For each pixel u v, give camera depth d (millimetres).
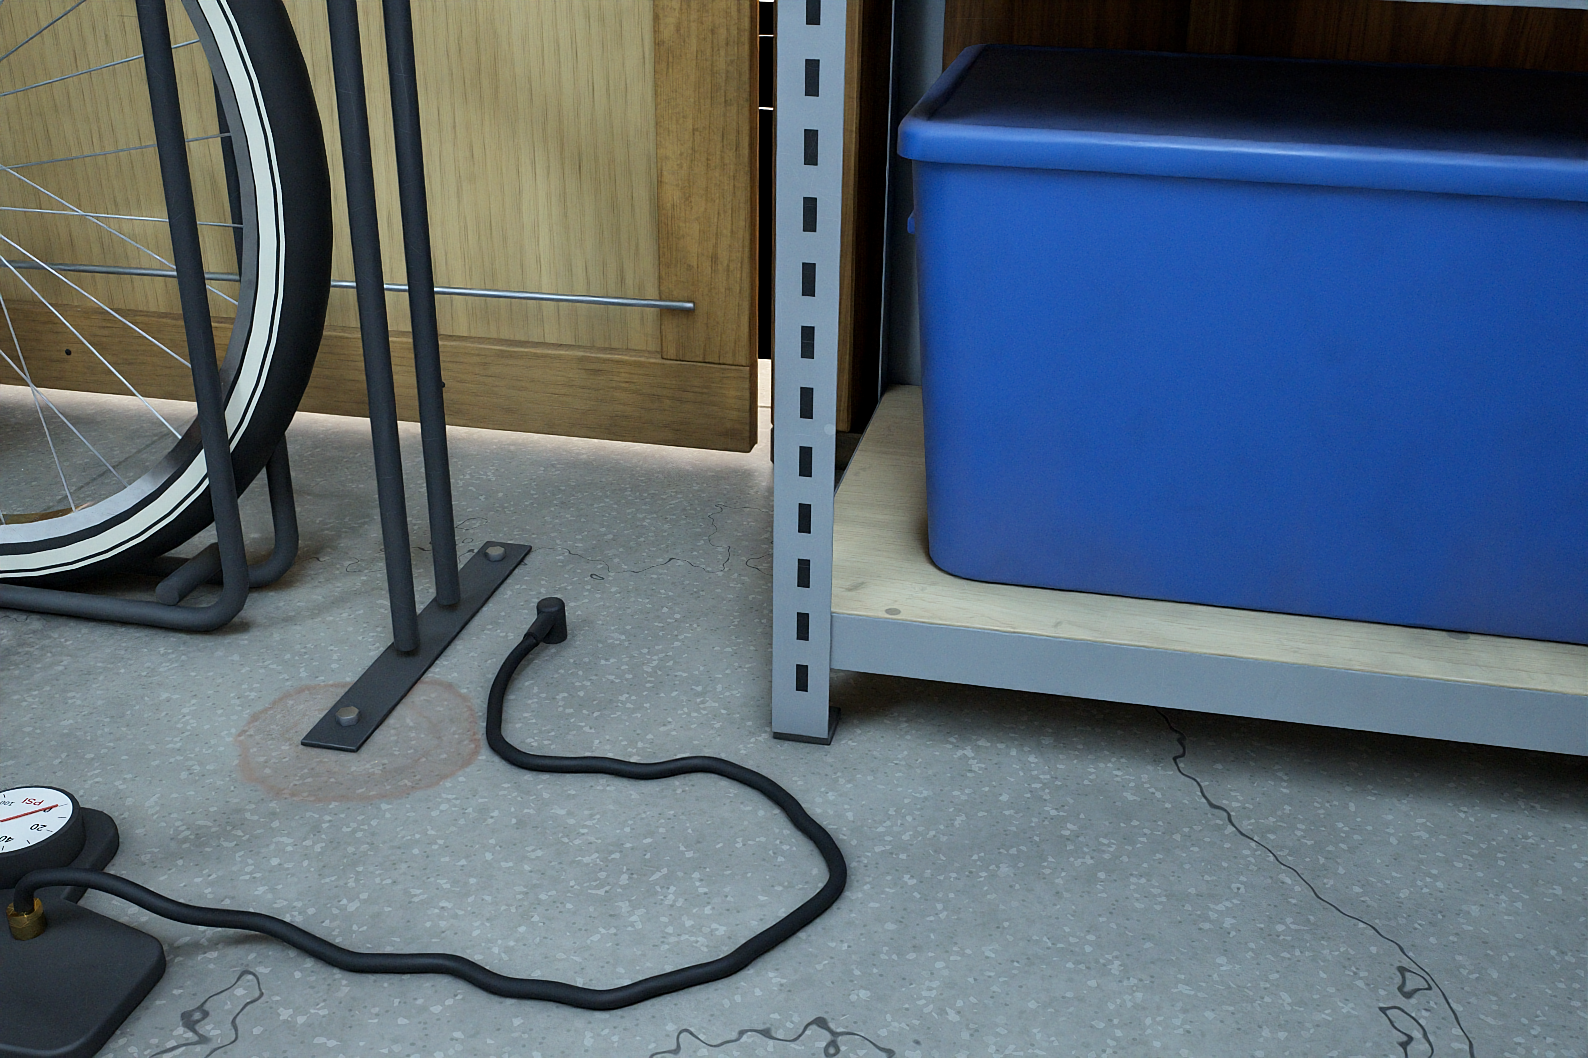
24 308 1551
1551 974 839
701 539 1327
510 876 905
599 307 1449
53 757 1009
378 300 1013
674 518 1365
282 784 986
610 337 1459
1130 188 888
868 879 907
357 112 961
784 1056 777
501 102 1387
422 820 953
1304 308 901
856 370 1453
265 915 840
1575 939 866
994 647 983
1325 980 833
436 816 957
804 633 1004
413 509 1375
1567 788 1002
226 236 1499
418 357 1103
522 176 1412
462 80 1386
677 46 1309
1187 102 995
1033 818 965
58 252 1545
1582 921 880
